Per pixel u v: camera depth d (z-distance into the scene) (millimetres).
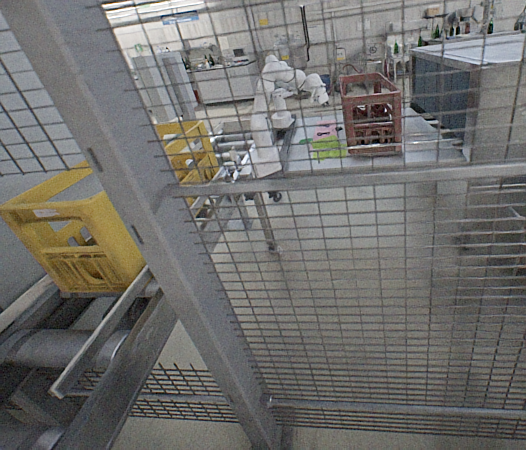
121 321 550
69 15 206
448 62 833
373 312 771
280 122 1190
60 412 549
